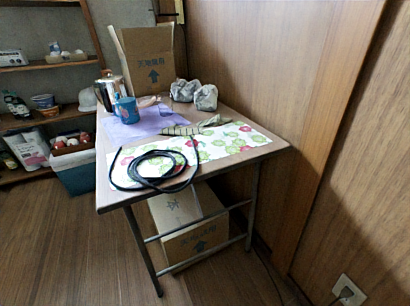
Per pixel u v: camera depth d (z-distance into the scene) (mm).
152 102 1123
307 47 583
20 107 1523
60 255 1207
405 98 419
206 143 726
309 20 557
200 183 1227
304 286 909
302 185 727
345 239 641
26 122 1575
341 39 482
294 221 823
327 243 714
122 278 1076
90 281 1073
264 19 702
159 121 913
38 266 1160
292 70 651
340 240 660
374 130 484
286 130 749
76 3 1431
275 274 1052
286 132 752
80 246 1248
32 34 1629
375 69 451
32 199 1625
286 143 699
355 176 556
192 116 943
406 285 519
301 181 726
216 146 705
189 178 572
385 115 456
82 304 988
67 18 1664
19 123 1564
